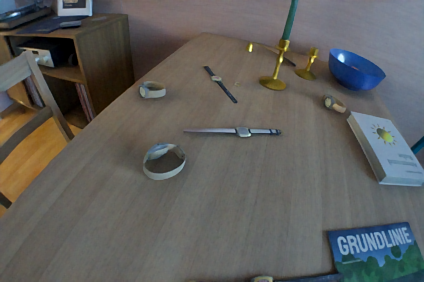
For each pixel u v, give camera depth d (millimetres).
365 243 274
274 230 299
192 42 859
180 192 337
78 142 392
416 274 222
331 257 265
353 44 806
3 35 922
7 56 1032
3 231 231
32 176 1092
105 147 391
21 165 1135
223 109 516
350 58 761
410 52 708
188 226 295
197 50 792
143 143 409
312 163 408
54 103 607
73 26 834
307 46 896
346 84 668
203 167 380
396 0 607
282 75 700
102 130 425
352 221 311
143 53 1208
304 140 459
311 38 865
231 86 603
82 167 349
